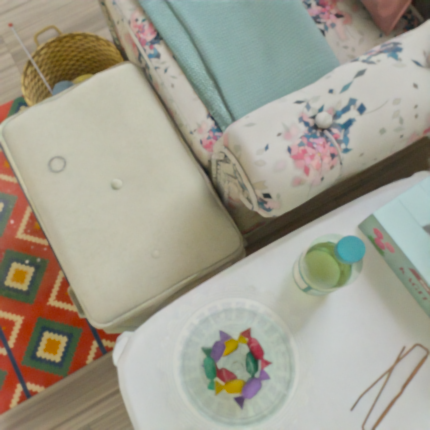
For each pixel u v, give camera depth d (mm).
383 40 806
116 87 827
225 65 776
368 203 640
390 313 600
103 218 765
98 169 795
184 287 783
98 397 1076
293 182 527
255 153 517
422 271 545
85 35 1143
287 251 626
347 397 575
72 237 758
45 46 1136
